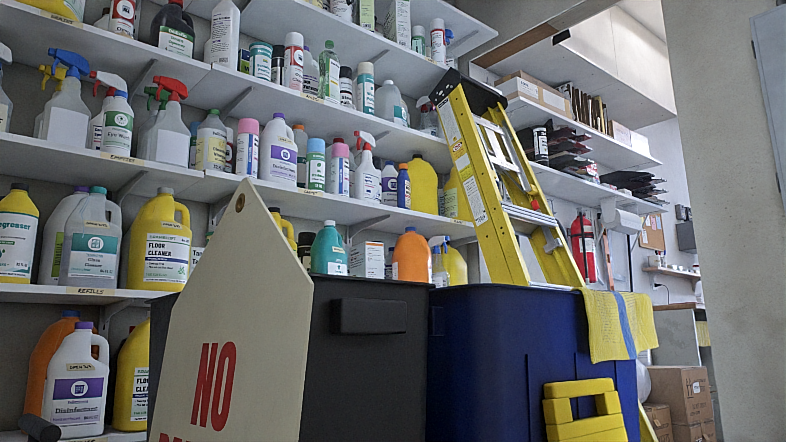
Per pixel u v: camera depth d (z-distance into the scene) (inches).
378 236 90.94
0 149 50.65
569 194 126.44
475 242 103.48
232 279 27.43
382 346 29.24
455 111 85.96
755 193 68.92
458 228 89.77
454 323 33.46
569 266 84.46
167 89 61.65
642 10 136.31
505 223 74.65
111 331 62.17
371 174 77.60
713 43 75.26
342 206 74.72
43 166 55.43
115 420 53.29
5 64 60.13
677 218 173.22
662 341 144.20
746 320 67.80
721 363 69.25
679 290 165.12
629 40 134.76
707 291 71.62
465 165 82.11
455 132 85.02
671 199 173.79
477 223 78.20
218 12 67.28
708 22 76.15
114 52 58.70
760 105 69.82
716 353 69.84
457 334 33.19
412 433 29.68
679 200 177.94
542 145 111.80
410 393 30.00
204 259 31.01
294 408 20.43
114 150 54.69
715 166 72.93
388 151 90.91
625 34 133.81
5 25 53.57
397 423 29.13
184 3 72.37
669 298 159.51
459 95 86.03
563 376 36.20
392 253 88.15
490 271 74.88
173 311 32.93
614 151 136.81
